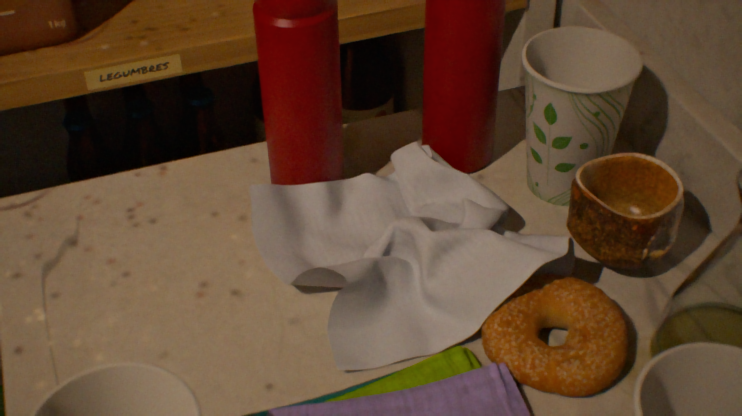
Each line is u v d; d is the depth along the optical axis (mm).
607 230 606
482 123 698
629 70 657
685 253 656
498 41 661
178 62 765
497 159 739
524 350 567
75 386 447
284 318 620
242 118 1296
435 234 604
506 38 899
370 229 677
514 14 871
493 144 732
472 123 693
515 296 590
